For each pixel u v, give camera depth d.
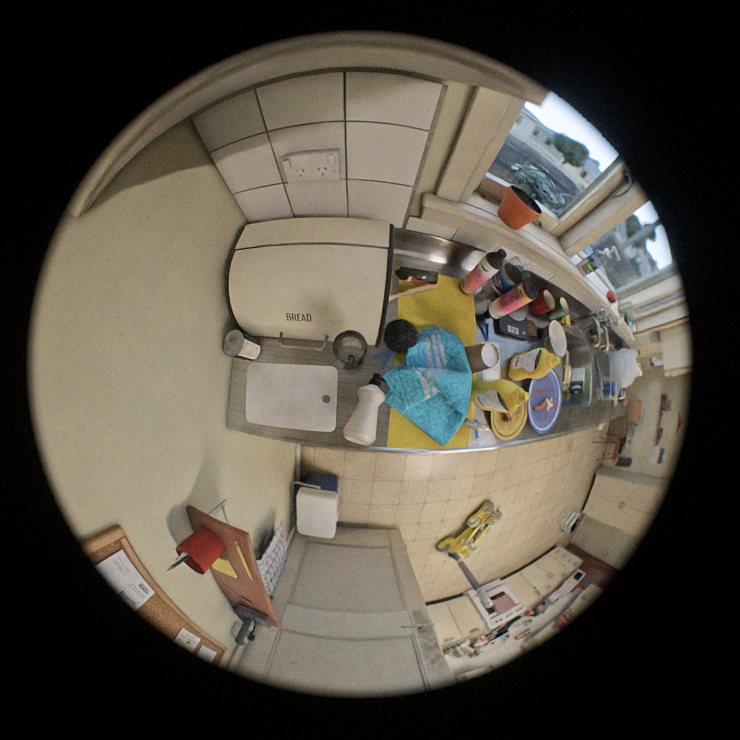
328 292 0.373
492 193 0.307
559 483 1.300
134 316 0.161
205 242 0.290
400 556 0.901
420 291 0.520
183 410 0.303
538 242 0.317
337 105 0.113
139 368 0.184
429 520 1.276
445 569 1.182
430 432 0.471
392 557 0.897
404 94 0.079
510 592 0.681
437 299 0.533
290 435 0.482
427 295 0.534
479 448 0.484
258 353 0.492
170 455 0.243
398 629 0.275
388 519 1.276
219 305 0.406
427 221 0.408
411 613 0.381
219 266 0.367
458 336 0.522
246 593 0.206
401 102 0.099
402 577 0.689
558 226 0.281
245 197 0.321
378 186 0.319
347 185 0.322
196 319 0.330
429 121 0.130
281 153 0.214
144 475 0.158
